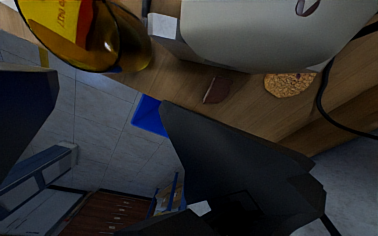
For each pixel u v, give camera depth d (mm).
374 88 191
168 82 195
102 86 974
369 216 148
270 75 177
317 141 214
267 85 188
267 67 63
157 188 2275
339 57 168
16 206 1167
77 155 1618
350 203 165
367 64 173
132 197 2463
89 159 1677
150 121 838
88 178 2064
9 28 153
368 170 169
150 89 203
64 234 1649
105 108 1113
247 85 196
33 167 1086
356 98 203
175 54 131
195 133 57
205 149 54
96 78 932
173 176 1964
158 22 62
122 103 1075
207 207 394
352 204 164
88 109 1124
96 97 1040
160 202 2824
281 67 55
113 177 2025
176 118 66
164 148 1488
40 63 867
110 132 1319
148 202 2497
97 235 1785
